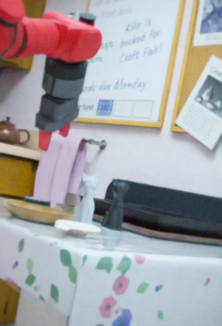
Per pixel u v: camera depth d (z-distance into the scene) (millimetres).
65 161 2231
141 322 844
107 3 2310
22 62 2669
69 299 760
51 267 804
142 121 2023
